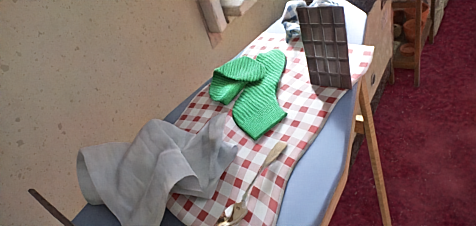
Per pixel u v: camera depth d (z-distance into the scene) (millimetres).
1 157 525
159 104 774
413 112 1560
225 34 930
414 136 1460
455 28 1907
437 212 1187
